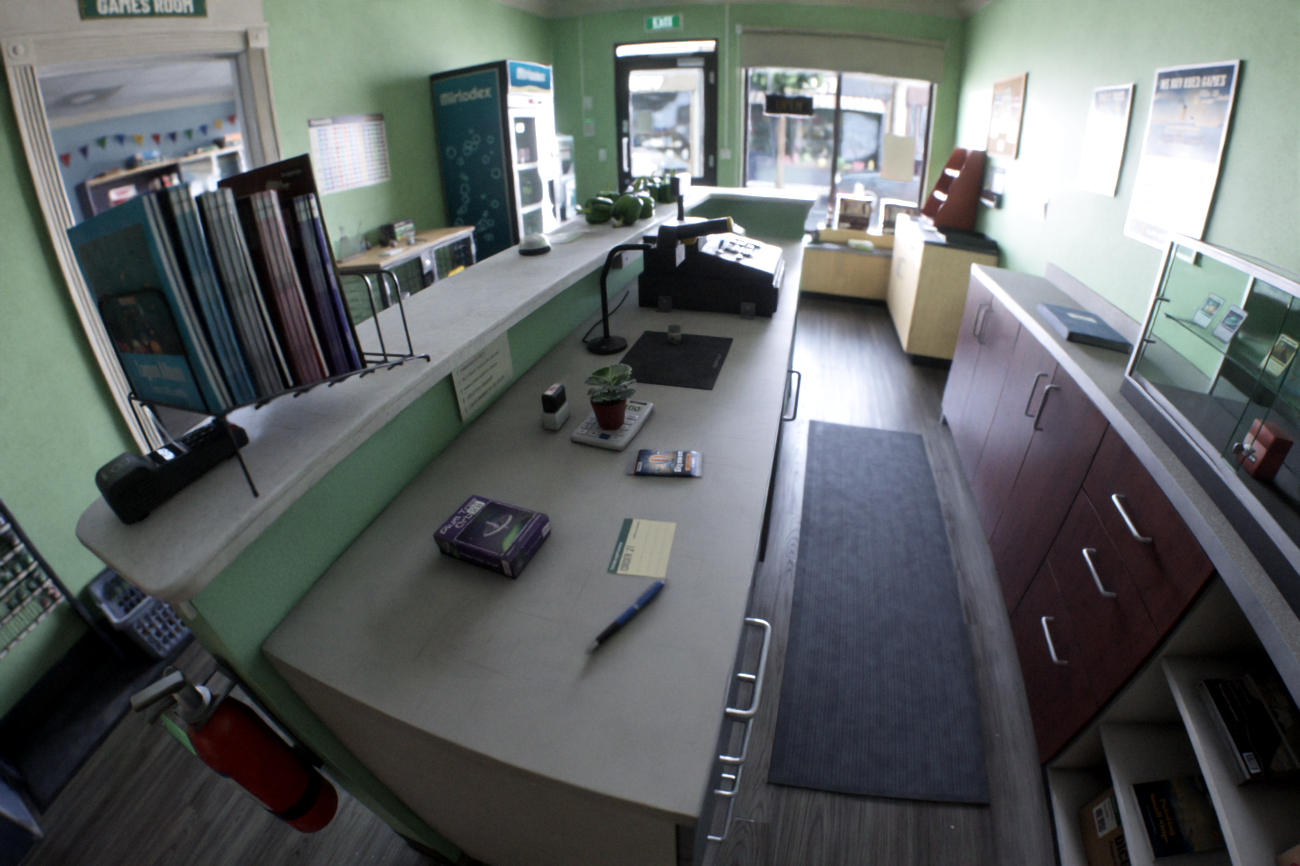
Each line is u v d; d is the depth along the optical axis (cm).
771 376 111.9
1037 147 215.5
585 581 64.1
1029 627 131.7
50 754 91.5
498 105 277.4
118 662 127.9
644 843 49.2
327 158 219.6
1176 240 83.7
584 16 384.1
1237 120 80.8
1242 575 56.1
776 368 115.3
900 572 180.9
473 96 276.5
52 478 114.3
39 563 93.7
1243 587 55.4
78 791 86.3
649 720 48.3
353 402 60.5
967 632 156.3
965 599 168.4
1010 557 155.0
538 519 68.5
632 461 85.2
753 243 157.9
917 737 126.7
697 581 64.1
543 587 63.1
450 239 276.9
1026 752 117.6
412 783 64.9
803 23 351.6
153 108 343.0
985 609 163.7
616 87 418.9
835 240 432.8
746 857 103.5
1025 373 159.6
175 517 40.6
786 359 119.5
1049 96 194.4
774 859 102.7
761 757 126.4
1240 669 67.7
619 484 80.7
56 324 109.9
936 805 109.6
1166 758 77.8
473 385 95.8
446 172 309.0
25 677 99.0
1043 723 109.9
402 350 74.4
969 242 283.7
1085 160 166.9
